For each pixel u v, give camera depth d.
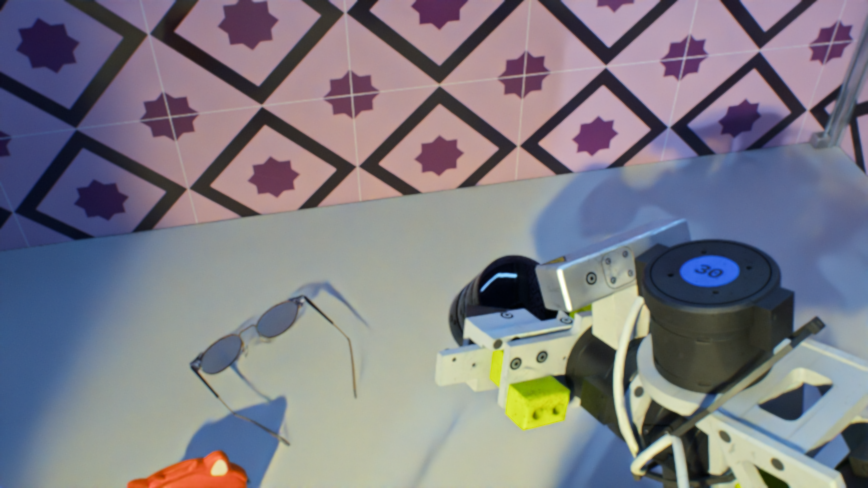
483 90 0.956
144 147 0.914
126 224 0.980
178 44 0.840
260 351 0.851
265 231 0.989
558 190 1.044
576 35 0.931
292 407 0.799
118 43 0.826
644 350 0.410
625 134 1.045
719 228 0.989
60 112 0.863
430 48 0.904
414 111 0.956
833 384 0.362
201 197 0.976
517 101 0.976
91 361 0.841
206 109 0.898
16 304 0.901
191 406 0.800
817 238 0.975
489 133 1.000
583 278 0.429
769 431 0.346
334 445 0.766
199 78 0.871
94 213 0.959
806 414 0.350
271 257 0.956
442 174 1.028
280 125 0.932
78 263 0.950
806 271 0.933
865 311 0.886
